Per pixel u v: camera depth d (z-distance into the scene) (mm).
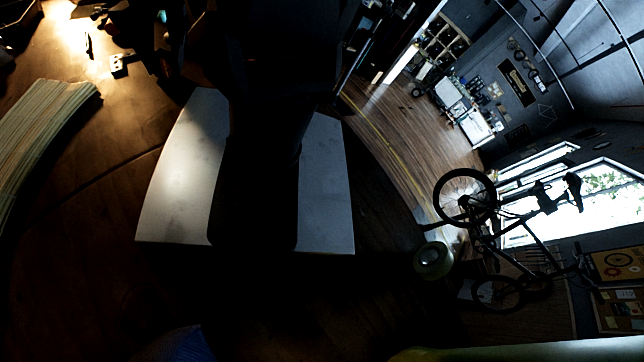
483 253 985
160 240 101
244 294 134
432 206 1929
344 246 159
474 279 1824
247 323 130
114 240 97
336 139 188
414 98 3003
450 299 249
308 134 173
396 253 210
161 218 103
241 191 122
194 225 113
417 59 4226
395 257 208
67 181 80
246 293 135
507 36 2148
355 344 162
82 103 86
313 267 162
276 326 138
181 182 114
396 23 1386
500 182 3445
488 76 3503
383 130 1885
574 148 1687
